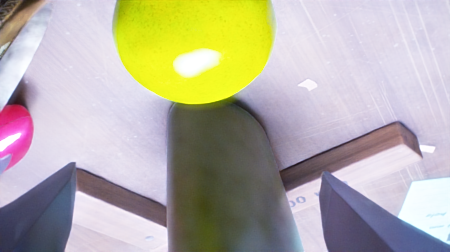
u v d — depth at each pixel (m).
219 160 0.489
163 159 0.583
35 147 0.547
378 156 0.583
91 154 0.564
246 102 0.538
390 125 0.584
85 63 0.480
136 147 0.565
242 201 0.479
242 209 0.476
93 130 0.540
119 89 0.506
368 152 0.586
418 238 0.235
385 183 0.664
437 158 0.641
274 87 0.528
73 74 0.487
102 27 0.455
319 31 0.486
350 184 0.613
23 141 0.475
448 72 0.542
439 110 0.581
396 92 0.553
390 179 0.659
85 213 0.592
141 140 0.558
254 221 0.475
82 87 0.499
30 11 0.372
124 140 0.555
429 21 0.493
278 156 0.603
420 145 0.618
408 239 0.233
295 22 0.476
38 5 0.376
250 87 0.524
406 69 0.532
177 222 0.470
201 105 0.509
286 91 0.533
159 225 0.627
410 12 0.483
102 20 0.450
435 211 0.721
